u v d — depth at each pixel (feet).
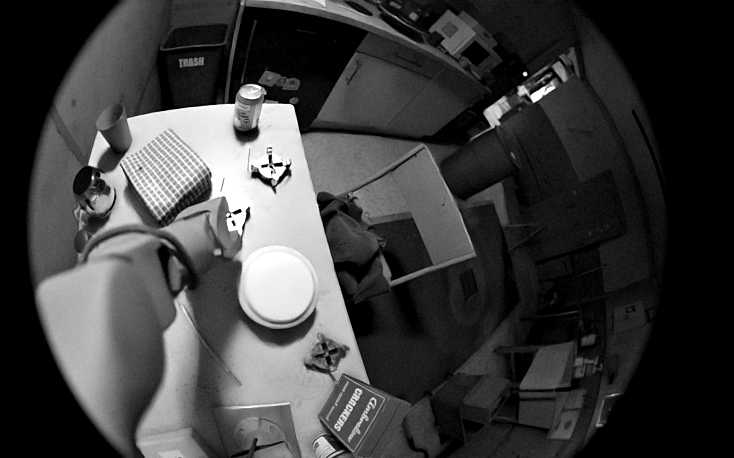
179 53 2.166
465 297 5.715
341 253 2.268
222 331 1.136
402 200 5.615
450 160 6.489
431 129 6.050
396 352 4.243
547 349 3.985
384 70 3.483
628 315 2.990
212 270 1.225
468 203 7.169
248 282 1.086
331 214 2.554
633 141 3.067
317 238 1.624
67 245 0.650
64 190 0.618
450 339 5.016
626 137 3.669
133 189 0.944
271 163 1.616
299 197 1.657
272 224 1.502
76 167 0.756
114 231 0.334
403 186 2.610
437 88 4.217
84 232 0.628
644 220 3.724
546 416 2.437
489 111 13.756
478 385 3.461
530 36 3.748
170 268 0.486
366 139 5.737
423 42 3.104
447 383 4.155
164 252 0.475
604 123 5.046
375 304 4.384
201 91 3.235
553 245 8.319
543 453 1.709
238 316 1.215
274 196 1.568
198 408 0.862
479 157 5.467
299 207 1.633
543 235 8.815
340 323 1.500
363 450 0.744
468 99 4.753
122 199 1.001
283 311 1.116
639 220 4.054
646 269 3.508
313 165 4.726
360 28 2.597
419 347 4.530
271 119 1.749
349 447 0.784
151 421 0.631
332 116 4.536
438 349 4.752
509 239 8.197
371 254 2.375
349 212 2.803
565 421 2.139
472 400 3.132
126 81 1.343
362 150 5.531
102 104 0.972
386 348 4.175
